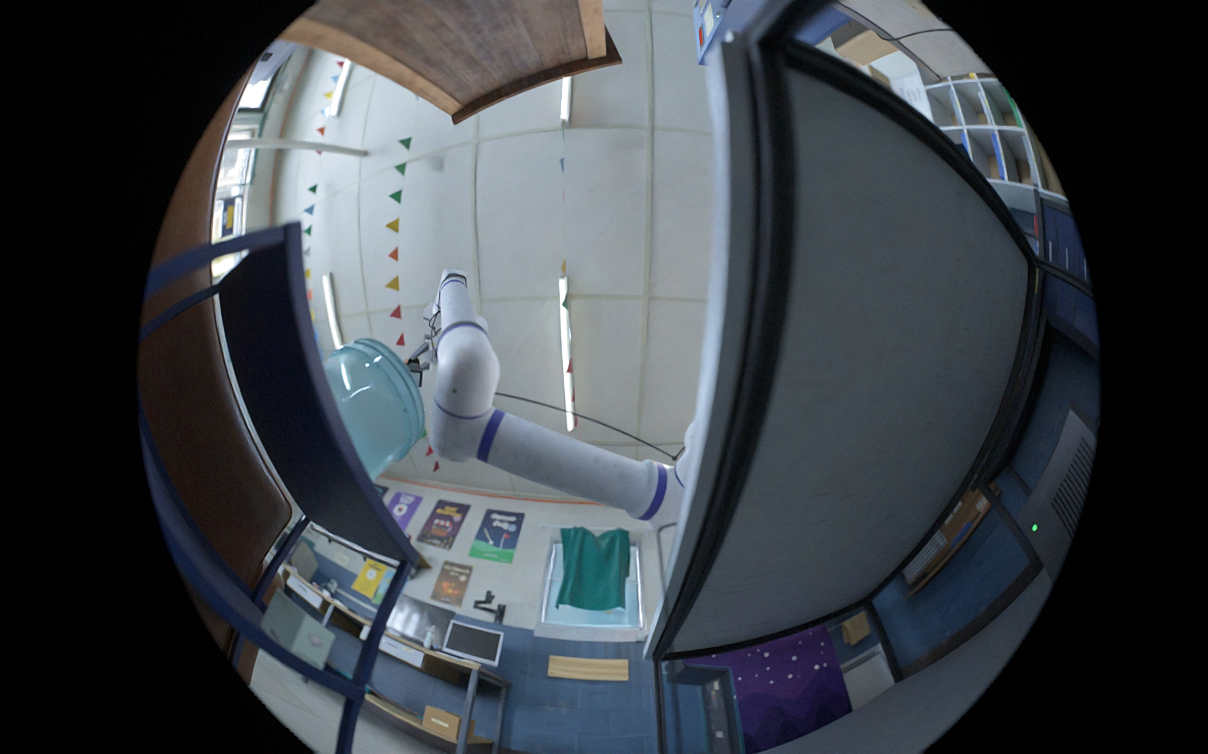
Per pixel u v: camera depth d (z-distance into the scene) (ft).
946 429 1.401
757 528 1.648
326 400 0.883
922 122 0.482
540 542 7.542
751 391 1.072
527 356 7.162
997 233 0.666
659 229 5.923
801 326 1.088
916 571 3.117
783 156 0.720
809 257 0.965
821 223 0.901
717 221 0.936
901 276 0.957
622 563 6.643
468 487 9.128
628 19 3.382
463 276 2.960
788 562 1.919
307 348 0.762
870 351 1.130
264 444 1.006
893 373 1.181
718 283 0.999
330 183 4.611
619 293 6.537
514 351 7.102
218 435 0.598
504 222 5.783
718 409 1.145
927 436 1.408
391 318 6.616
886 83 2.369
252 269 0.542
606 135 4.990
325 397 0.878
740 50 0.538
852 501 1.620
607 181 5.465
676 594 1.863
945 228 0.796
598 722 3.040
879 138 0.672
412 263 6.033
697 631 2.603
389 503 7.859
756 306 0.961
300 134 3.262
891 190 0.782
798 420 1.287
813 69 0.547
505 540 7.455
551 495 9.179
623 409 7.805
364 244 5.654
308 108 2.783
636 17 3.340
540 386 7.512
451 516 7.952
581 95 4.512
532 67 1.324
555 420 7.950
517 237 5.946
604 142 5.065
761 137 0.707
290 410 0.861
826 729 1.068
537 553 7.182
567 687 3.803
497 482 9.025
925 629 2.127
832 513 1.656
